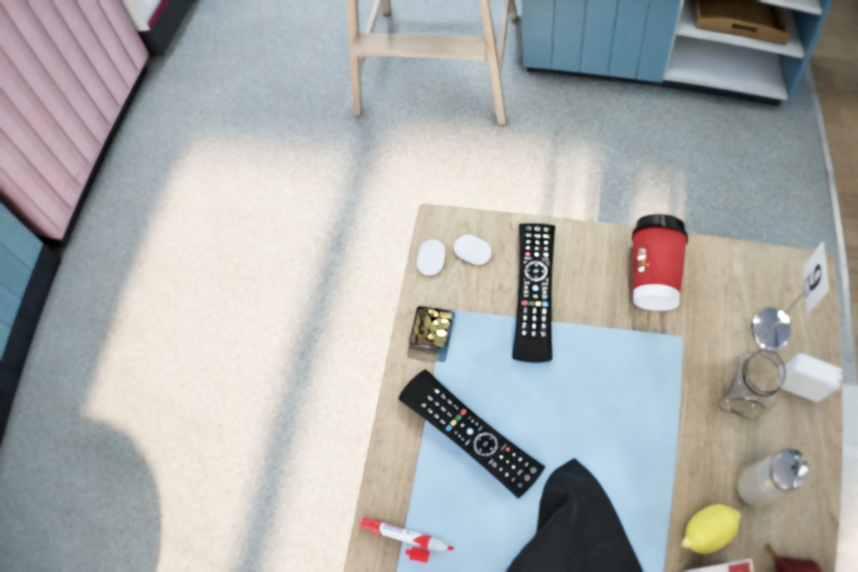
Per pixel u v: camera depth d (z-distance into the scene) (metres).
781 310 0.932
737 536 0.795
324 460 1.649
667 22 1.733
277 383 1.754
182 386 1.775
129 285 1.939
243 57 2.321
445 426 0.890
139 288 1.930
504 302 0.988
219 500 1.622
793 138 1.937
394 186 1.991
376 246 1.907
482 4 1.700
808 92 2.017
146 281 1.938
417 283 1.016
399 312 0.998
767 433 0.853
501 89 1.954
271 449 1.674
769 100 1.987
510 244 1.030
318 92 2.195
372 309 1.822
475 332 0.969
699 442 0.862
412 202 1.960
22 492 1.664
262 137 2.134
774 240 1.785
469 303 0.993
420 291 1.010
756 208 1.838
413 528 0.853
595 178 1.935
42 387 1.813
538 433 0.894
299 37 2.333
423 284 1.015
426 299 1.003
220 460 1.671
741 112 1.999
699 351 0.921
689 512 0.821
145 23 2.149
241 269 1.920
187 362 1.806
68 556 1.570
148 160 2.153
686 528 0.789
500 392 0.926
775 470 0.710
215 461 1.671
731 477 0.833
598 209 1.888
